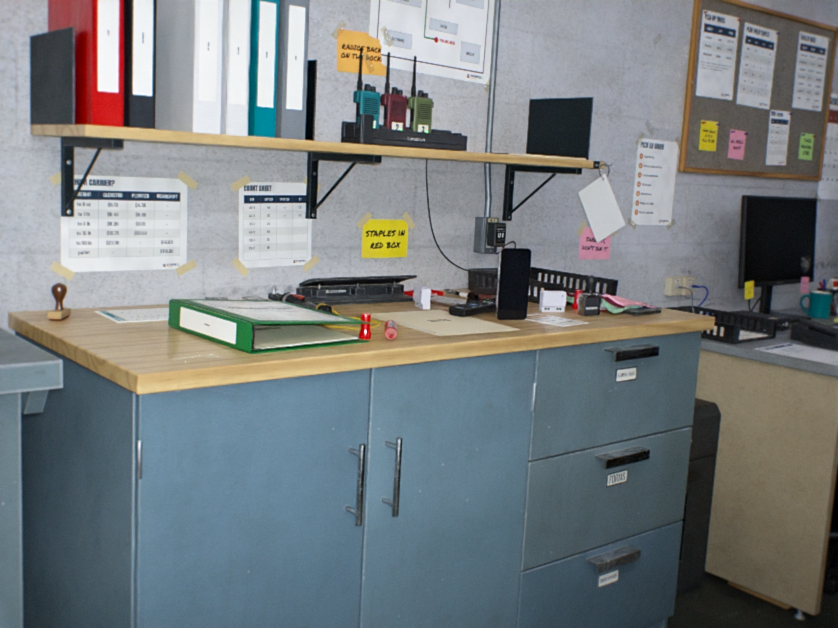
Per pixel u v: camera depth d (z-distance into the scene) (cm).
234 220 220.4
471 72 259.1
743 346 285.9
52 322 180.9
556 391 206.7
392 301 231.6
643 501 233.5
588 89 289.9
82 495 166.1
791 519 274.5
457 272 267.0
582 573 222.3
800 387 270.2
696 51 318.1
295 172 228.8
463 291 260.6
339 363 165.4
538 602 213.6
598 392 216.0
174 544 153.0
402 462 181.4
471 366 189.3
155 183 206.8
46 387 148.2
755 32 338.8
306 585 171.2
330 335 177.4
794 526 273.9
